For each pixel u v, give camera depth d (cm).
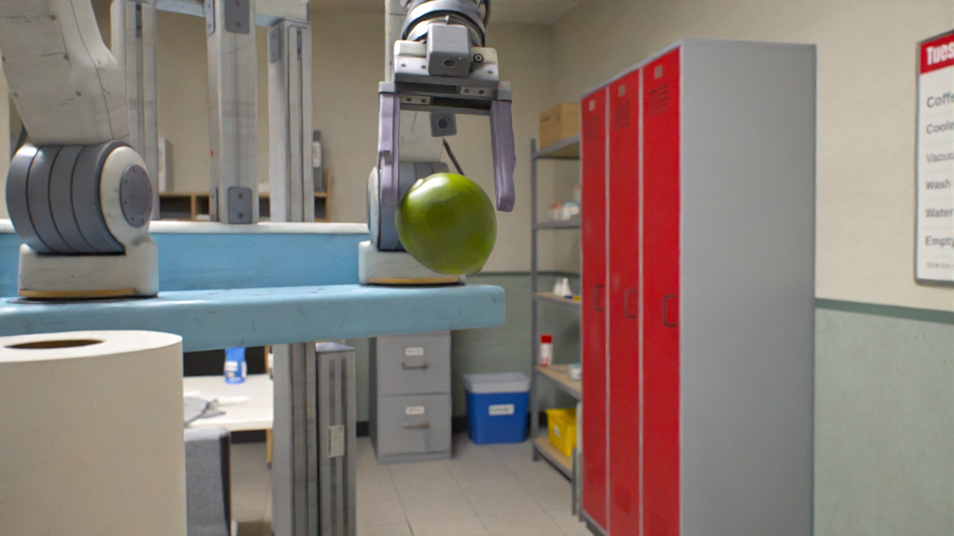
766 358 239.2
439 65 58.3
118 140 74.4
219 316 74.9
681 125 231.8
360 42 473.0
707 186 233.3
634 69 264.7
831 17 233.1
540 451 443.2
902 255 206.4
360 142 474.8
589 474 312.9
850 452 227.4
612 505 289.2
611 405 288.9
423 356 419.9
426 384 420.7
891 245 210.2
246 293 83.1
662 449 247.3
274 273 96.4
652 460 254.7
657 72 246.9
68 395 31.4
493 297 93.5
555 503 354.1
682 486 234.5
